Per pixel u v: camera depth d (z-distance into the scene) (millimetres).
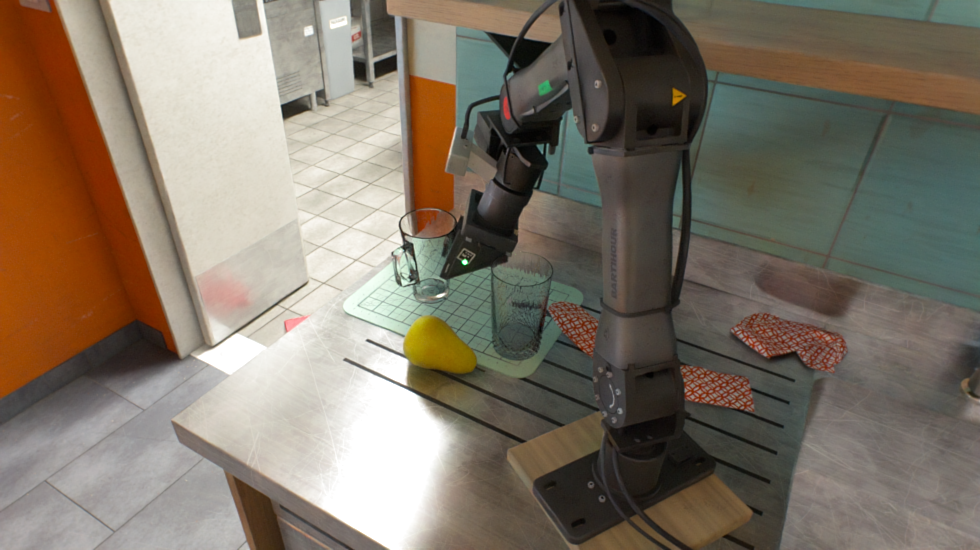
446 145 1096
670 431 596
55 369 1943
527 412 734
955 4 655
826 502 850
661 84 478
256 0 1847
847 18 674
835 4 706
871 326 860
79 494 1665
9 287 1757
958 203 742
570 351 825
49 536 1565
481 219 811
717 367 808
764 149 821
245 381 764
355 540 616
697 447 665
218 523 1605
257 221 2127
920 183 751
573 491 615
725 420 733
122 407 1917
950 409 759
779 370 807
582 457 650
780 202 844
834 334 855
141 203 1786
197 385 2001
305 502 632
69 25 1483
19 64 1608
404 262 983
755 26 634
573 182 991
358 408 732
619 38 536
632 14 535
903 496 836
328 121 3883
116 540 1560
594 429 695
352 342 828
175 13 1647
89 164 1775
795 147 800
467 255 839
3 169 1651
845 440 838
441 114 1068
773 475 671
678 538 588
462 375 782
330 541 831
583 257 1014
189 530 1587
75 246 1881
